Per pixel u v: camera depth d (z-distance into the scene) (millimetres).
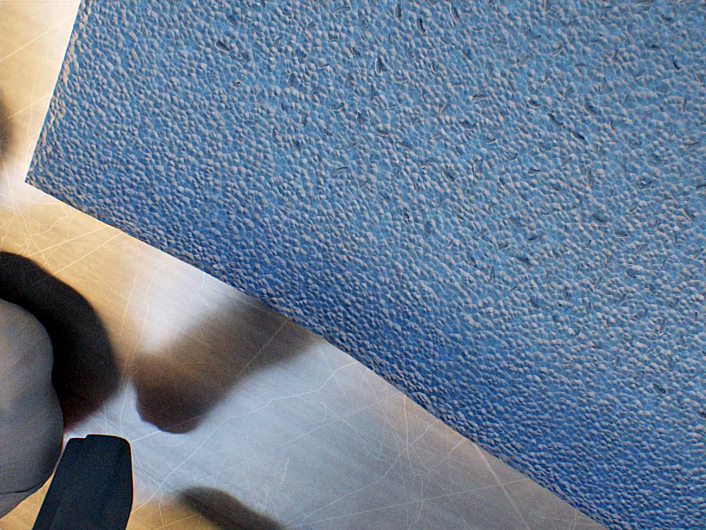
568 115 222
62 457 252
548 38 217
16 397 250
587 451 245
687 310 230
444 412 248
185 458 278
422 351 245
